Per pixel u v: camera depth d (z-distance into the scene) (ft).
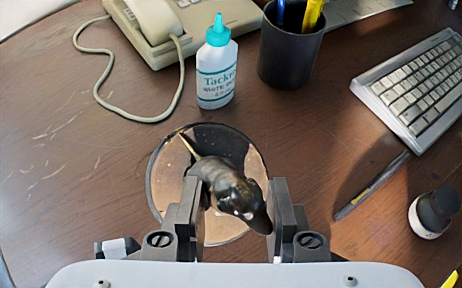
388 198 1.363
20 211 1.213
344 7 2.004
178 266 0.285
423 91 1.598
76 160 1.359
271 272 0.280
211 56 1.301
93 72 1.625
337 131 1.526
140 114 1.504
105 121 1.472
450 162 1.483
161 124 1.482
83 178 1.319
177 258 0.372
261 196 0.439
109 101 1.533
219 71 1.364
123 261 0.287
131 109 1.515
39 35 1.779
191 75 1.645
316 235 0.410
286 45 1.410
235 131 0.660
